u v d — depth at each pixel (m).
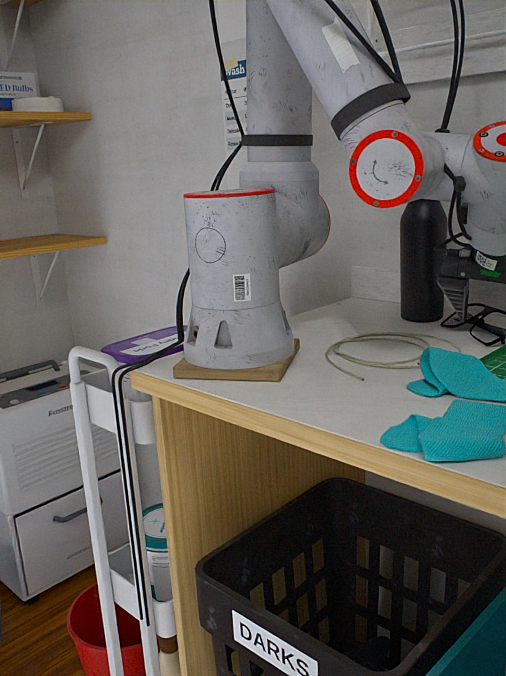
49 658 1.579
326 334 0.978
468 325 0.984
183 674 1.026
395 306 1.131
